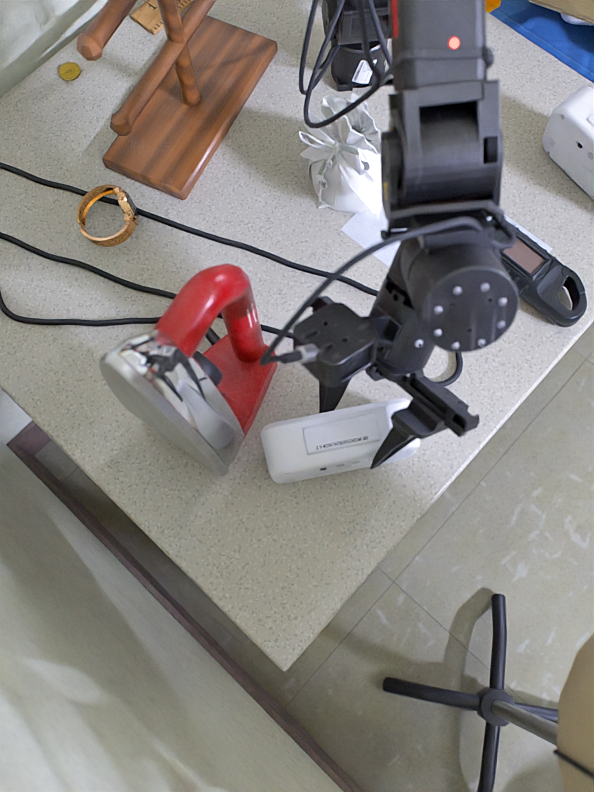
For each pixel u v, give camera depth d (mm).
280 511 658
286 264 730
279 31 827
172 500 662
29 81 811
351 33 694
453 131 443
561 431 1448
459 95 433
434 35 425
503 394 689
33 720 457
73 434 683
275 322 716
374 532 651
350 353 476
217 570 642
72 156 780
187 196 758
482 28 427
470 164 448
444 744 1276
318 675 1315
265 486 665
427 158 444
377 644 1329
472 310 446
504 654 1259
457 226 456
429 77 433
